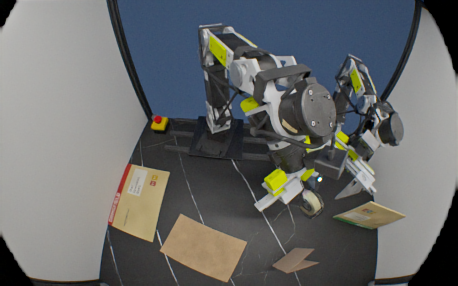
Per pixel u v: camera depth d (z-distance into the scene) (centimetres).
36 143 17.2
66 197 25.9
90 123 38.4
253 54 20.7
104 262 31.6
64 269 12.6
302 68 18.0
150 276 32.4
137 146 68.2
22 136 12.4
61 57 21.3
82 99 33.5
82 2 19.1
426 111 16.7
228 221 48.1
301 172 21.8
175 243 42.2
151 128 75.4
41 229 12.3
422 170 17.3
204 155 62.6
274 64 22.1
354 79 32.8
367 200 45.4
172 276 33.7
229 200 53.2
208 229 46.0
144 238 41.7
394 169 35.3
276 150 23.1
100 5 26.8
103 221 40.9
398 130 15.8
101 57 37.6
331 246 36.7
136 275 31.5
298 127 15.5
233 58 23.5
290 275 32.5
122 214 46.5
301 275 31.6
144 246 40.1
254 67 17.8
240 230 45.8
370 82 29.8
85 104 35.1
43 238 11.5
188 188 56.1
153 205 50.4
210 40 29.5
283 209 49.8
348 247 34.0
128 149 62.4
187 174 59.9
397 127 16.0
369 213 30.0
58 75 22.1
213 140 65.7
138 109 68.2
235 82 24.1
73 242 22.7
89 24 26.6
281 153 22.5
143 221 45.9
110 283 25.7
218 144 64.8
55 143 24.0
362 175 21.2
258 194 54.3
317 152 20.1
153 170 59.9
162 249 40.1
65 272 12.2
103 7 28.6
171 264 36.9
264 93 17.9
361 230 37.0
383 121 19.7
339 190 51.7
